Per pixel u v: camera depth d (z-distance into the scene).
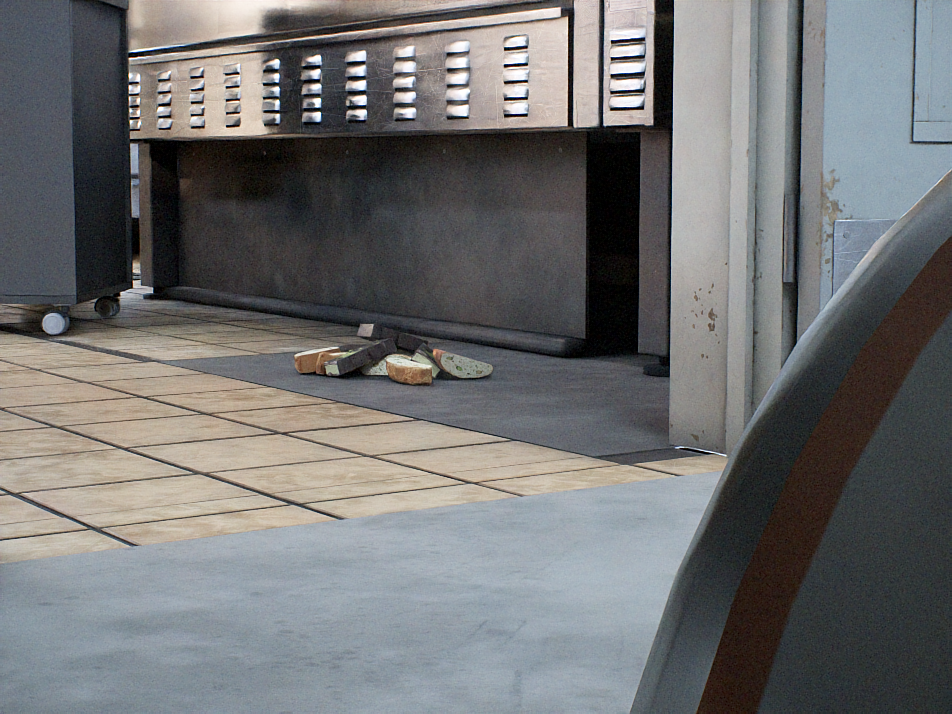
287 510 1.645
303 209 3.711
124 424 2.188
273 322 3.577
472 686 1.092
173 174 4.178
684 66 1.971
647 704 0.139
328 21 3.291
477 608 1.283
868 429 0.136
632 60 2.595
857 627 0.126
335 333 3.345
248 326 3.507
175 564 1.424
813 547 0.133
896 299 0.145
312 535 1.535
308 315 3.635
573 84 2.705
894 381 0.137
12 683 1.098
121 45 3.649
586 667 1.133
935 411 0.132
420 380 2.574
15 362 2.871
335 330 3.405
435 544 1.499
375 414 2.276
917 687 0.120
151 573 1.393
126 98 3.662
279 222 3.801
